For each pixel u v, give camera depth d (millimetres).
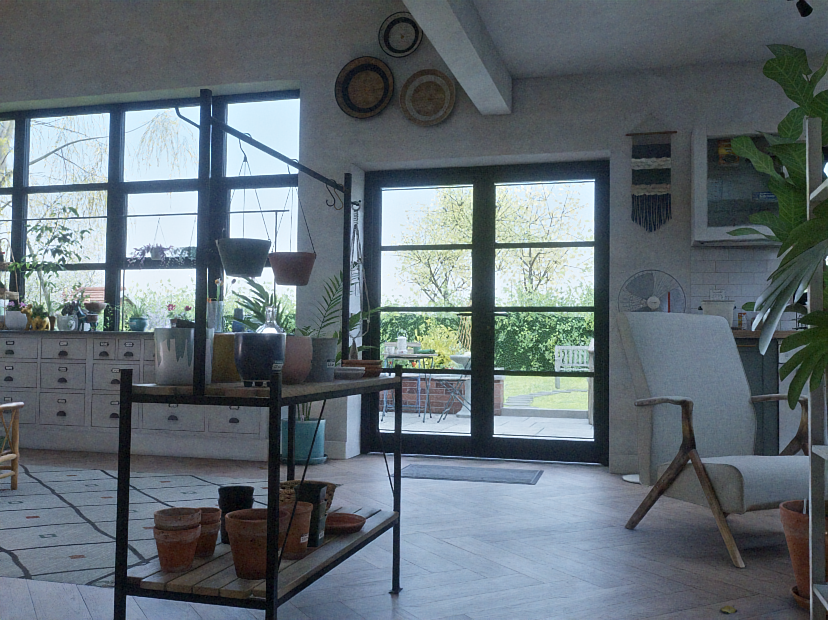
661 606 2534
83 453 5841
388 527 2557
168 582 1839
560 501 4245
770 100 5084
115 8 6406
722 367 3723
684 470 3309
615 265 5291
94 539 3281
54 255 6427
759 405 4489
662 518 3851
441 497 4315
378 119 5775
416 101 5698
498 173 5816
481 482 4808
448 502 4180
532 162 5723
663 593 2670
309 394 1956
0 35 6693
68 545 3179
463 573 2875
